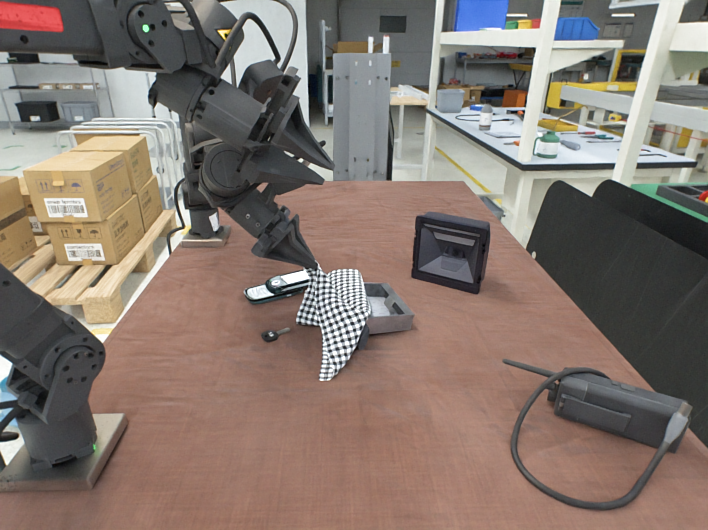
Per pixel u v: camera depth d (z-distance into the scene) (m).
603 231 1.072
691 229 1.006
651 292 0.918
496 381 0.612
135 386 0.599
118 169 2.448
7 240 2.360
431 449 0.510
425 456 0.501
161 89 0.475
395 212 1.205
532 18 10.775
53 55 6.334
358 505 0.449
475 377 0.619
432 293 0.822
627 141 1.355
